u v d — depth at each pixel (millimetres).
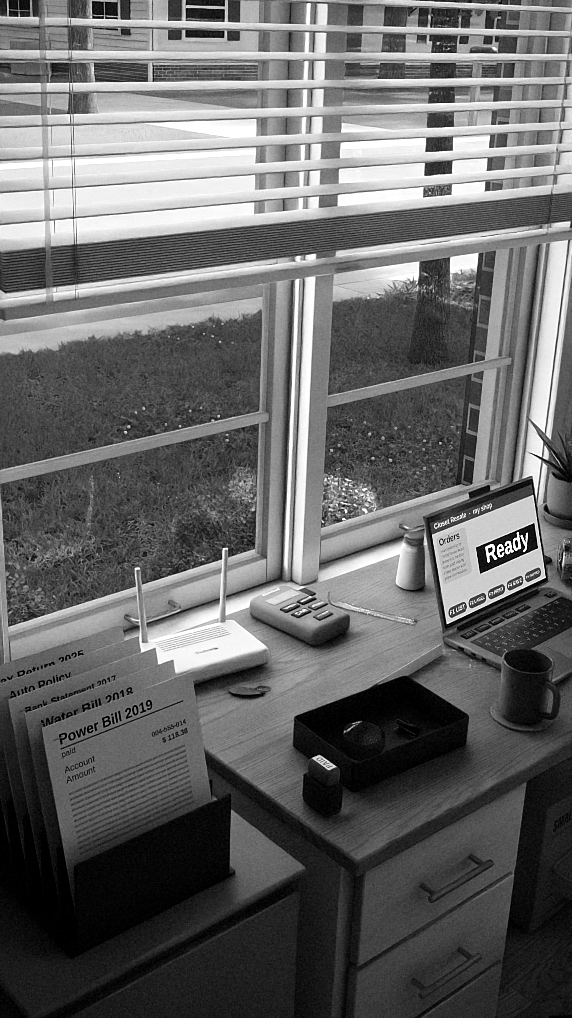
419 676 2072
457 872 1833
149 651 1603
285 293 2284
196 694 1992
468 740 1897
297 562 2480
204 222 2019
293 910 1641
